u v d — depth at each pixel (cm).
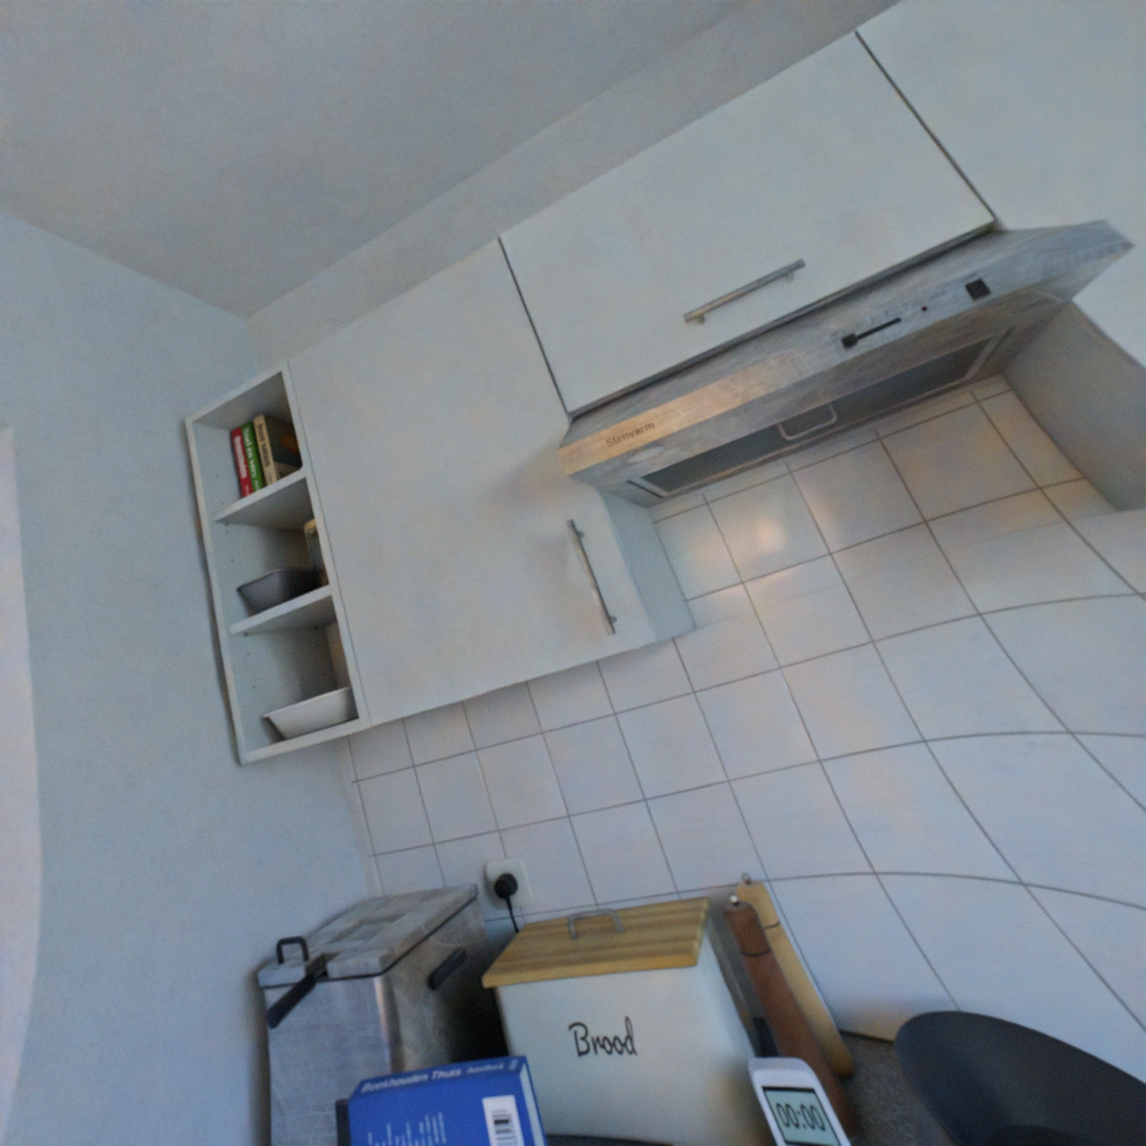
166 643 131.3
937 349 87.1
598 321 112.0
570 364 112.8
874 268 93.9
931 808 105.0
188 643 135.6
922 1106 96.3
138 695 121.6
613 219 114.3
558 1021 102.7
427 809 143.3
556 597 106.2
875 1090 98.9
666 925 107.1
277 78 131.3
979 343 91.6
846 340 79.5
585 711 132.0
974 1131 92.4
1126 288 82.0
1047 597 103.5
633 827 123.7
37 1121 91.6
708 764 120.1
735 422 92.2
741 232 103.8
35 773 101.6
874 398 103.8
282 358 190.1
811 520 120.1
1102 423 92.3
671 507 131.9
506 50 139.9
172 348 168.4
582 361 111.9
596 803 127.7
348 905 140.6
